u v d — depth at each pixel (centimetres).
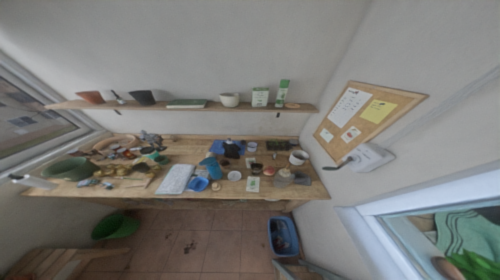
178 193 64.5
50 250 67.2
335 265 61.1
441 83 28.9
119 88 74.4
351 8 47.5
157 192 64.1
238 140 110.0
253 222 117.1
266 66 64.1
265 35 54.1
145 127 101.5
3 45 57.8
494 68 21.1
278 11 48.3
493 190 26.0
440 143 28.8
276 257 96.4
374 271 40.7
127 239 104.4
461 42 26.3
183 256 96.0
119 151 79.3
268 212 125.0
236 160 87.8
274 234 108.9
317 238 77.0
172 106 67.5
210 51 59.0
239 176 75.2
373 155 38.4
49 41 56.4
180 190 65.4
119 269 89.5
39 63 63.8
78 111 87.5
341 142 57.9
